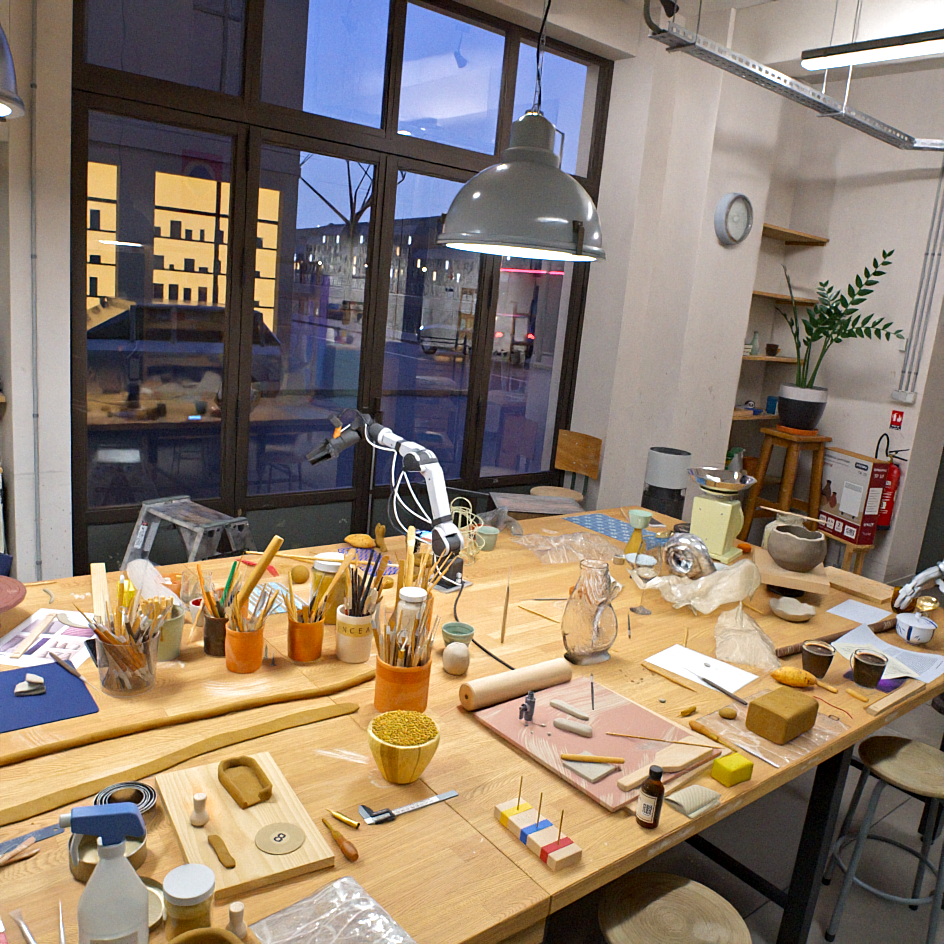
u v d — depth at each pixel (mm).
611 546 3149
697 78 4540
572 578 2775
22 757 1463
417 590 2057
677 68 4621
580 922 2285
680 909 1609
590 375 5034
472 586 2606
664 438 4889
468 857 1340
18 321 2984
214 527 3066
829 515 5389
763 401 6035
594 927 2270
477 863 1328
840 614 2668
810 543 2702
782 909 2403
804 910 2141
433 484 2546
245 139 3520
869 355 5387
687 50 3243
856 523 5162
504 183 1984
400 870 1294
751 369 5890
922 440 5282
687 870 2545
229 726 1660
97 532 3534
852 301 5076
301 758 1574
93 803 1329
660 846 1446
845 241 5464
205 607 1923
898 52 3210
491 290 4536
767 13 4217
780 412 5346
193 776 1452
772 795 2999
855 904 2448
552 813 1480
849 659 2302
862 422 5454
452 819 1435
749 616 2510
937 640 2515
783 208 5689
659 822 1482
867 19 3811
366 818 1410
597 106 4747
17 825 1297
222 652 1946
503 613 2183
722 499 3154
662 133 4665
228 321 3670
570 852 1344
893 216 5201
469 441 4709
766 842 2718
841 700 2043
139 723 1605
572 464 5028
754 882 2277
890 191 5204
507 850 1368
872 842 2763
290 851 1283
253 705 1738
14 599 1928
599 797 1509
